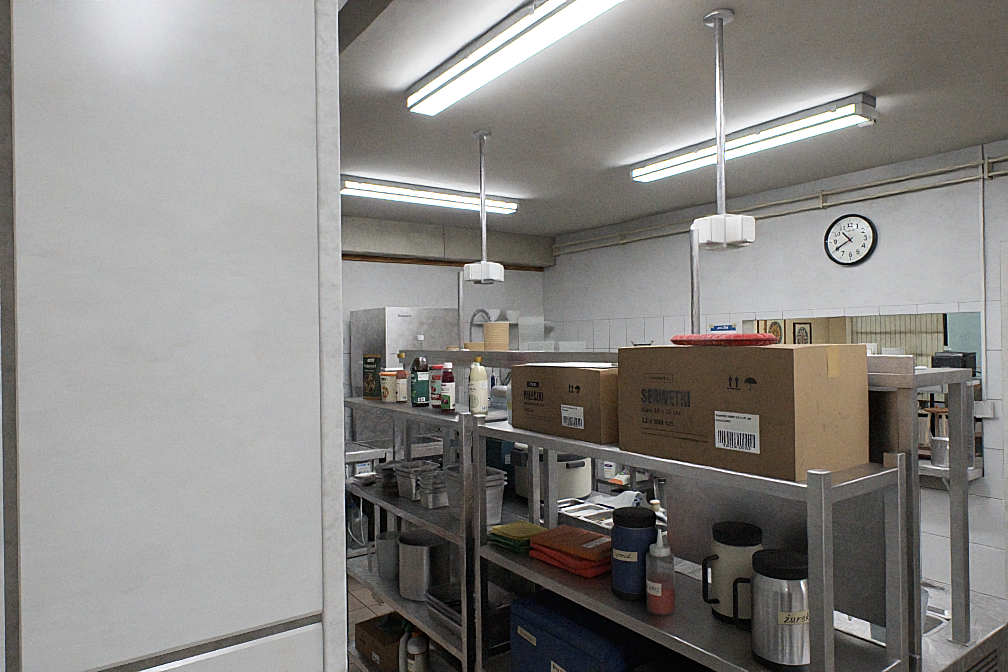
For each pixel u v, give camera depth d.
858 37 2.087
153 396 0.189
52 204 0.176
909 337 8.407
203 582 0.196
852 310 3.836
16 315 0.171
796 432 1.245
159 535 0.190
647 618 1.567
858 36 2.080
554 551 1.930
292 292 0.213
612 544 1.719
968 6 1.899
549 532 2.034
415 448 4.708
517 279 6.082
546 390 1.907
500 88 2.465
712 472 1.377
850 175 3.840
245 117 0.205
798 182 4.062
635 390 1.570
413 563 2.685
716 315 4.622
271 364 0.209
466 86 2.233
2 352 0.170
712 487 1.816
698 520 1.857
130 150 0.186
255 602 0.205
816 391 1.287
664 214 5.007
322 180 0.218
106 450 0.182
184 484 0.194
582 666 1.738
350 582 4.404
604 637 1.750
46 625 0.174
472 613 2.222
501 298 5.974
